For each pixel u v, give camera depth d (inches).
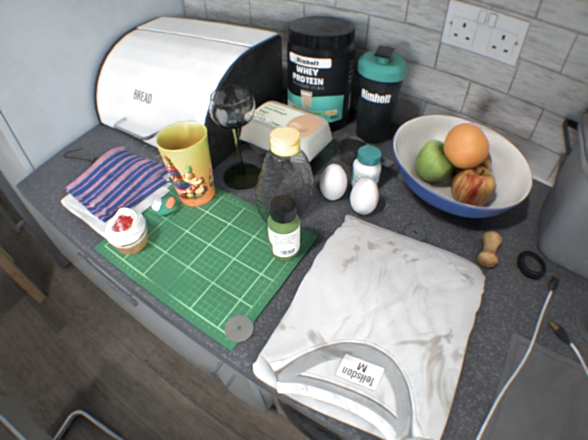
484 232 21.35
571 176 17.21
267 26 29.68
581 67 17.70
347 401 14.08
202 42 25.01
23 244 66.23
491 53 20.65
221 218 22.26
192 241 21.07
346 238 20.01
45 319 54.84
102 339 53.01
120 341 52.93
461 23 20.45
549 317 17.11
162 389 48.07
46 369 48.74
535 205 22.93
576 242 17.37
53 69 24.28
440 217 22.26
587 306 17.31
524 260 19.79
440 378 14.48
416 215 22.39
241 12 29.98
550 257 19.39
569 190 16.89
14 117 23.06
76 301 57.57
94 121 30.29
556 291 18.18
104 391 47.26
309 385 14.56
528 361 15.54
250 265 19.89
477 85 23.10
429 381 14.44
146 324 44.39
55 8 21.87
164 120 24.92
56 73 24.69
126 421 44.49
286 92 33.09
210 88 22.72
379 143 27.51
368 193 20.78
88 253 20.79
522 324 16.99
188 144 22.21
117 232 19.36
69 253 47.11
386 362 15.13
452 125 24.59
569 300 17.70
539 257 19.28
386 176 24.90
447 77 24.09
